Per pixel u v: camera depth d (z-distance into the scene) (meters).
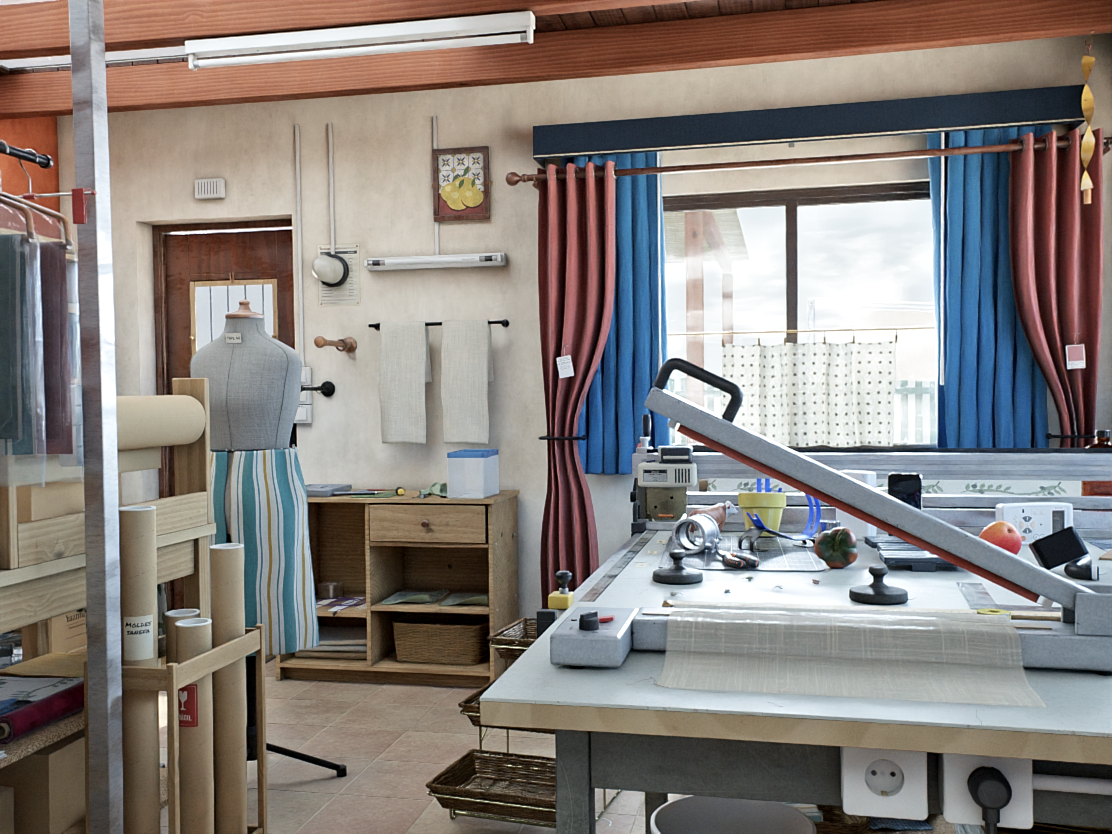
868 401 4.383
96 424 2.252
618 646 1.238
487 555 4.755
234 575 2.670
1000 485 3.065
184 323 5.268
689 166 4.274
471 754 3.147
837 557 1.935
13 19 3.877
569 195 4.350
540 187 4.438
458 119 4.760
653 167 4.309
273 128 4.952
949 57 4.312
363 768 3.471
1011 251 4.076
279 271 5.151
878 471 2.552
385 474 4.884
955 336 4.179
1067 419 4.015
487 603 4.414
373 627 4.480
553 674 1.238
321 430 4.946
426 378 4.775
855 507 1.281
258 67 4.459
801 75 4.437
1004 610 1.494
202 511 2.900
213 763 2.694
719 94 4.511
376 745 3.695
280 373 3.205
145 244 5.193
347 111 4.872
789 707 1.101
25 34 3.868
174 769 2.366
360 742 3.730
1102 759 1.019
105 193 2.266
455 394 4.688
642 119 4.387
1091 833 2.198
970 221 4.143
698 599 1.673
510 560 4.602
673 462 2.584
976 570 1.262
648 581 1.837
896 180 4.368
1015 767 1.095
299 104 4.921
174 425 2.758
